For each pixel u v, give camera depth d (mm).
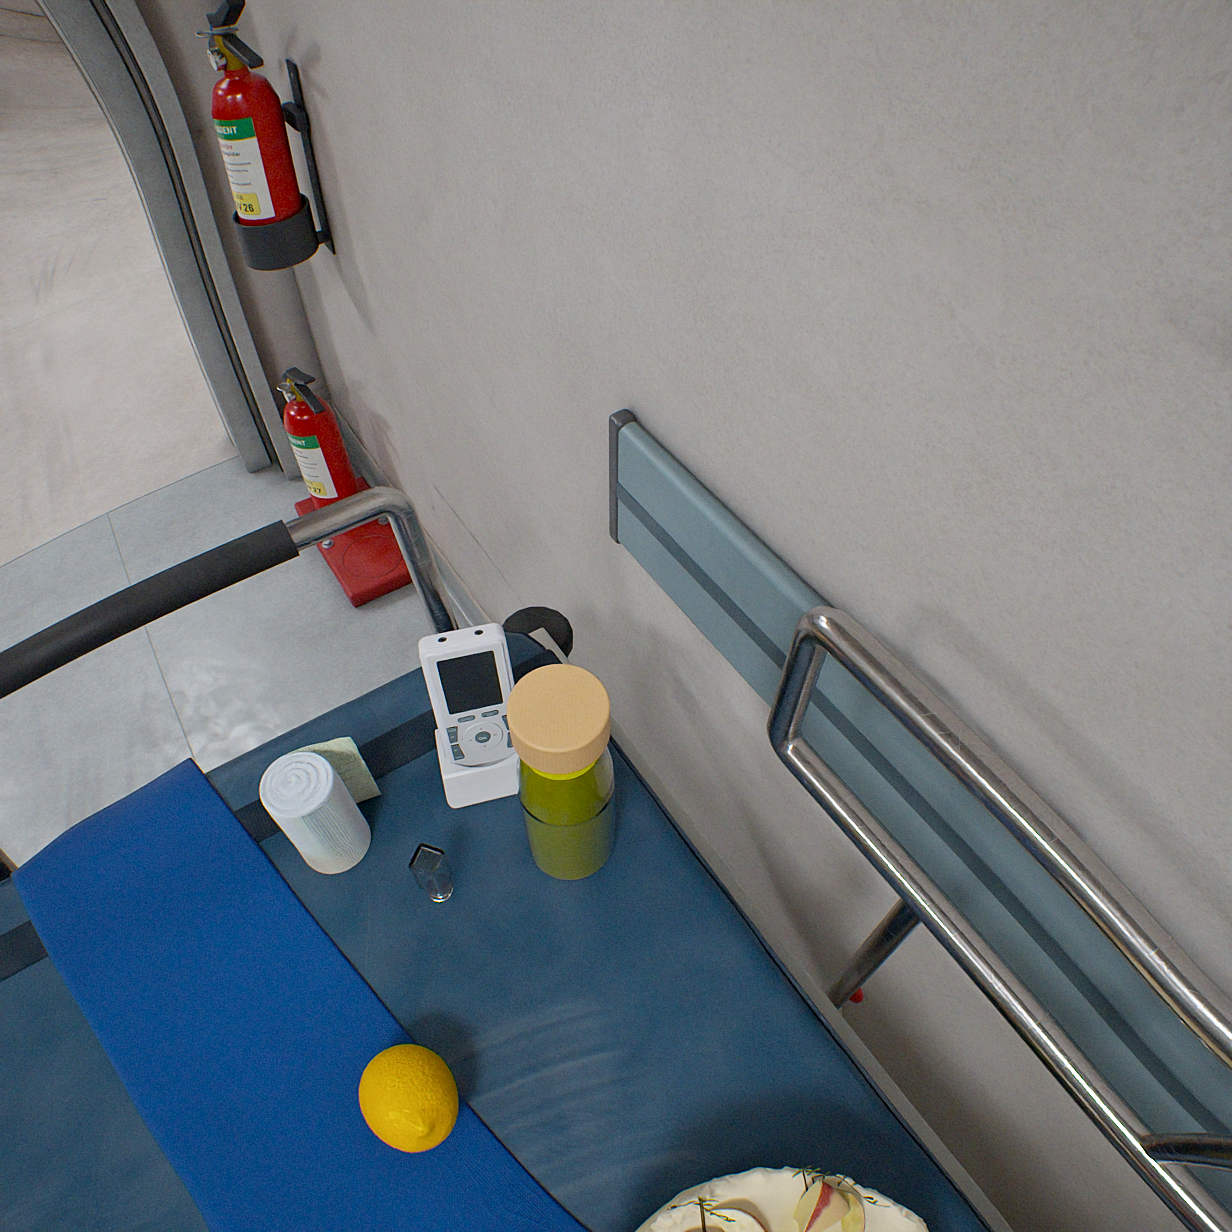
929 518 486
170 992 552
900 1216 409
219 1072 521
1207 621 355
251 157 1140
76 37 1245
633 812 646
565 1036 547
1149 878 452
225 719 1594
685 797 1092
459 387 1123
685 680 911
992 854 542
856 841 501
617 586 958
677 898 605
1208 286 287
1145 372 329
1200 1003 309
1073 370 362
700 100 481
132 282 2612
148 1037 530
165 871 604
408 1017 552
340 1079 524
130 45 1218
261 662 1676
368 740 683
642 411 721
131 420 2149
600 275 678
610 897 604
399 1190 483
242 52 1013
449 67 724
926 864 618
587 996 562
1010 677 487
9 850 1410
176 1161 483
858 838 499
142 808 636
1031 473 410
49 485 2002
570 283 727
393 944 582
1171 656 382
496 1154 500
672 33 468
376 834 632
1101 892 341
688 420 663
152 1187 477
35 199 3061
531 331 843
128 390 2233
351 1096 518
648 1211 481
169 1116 499
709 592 716
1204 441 318
